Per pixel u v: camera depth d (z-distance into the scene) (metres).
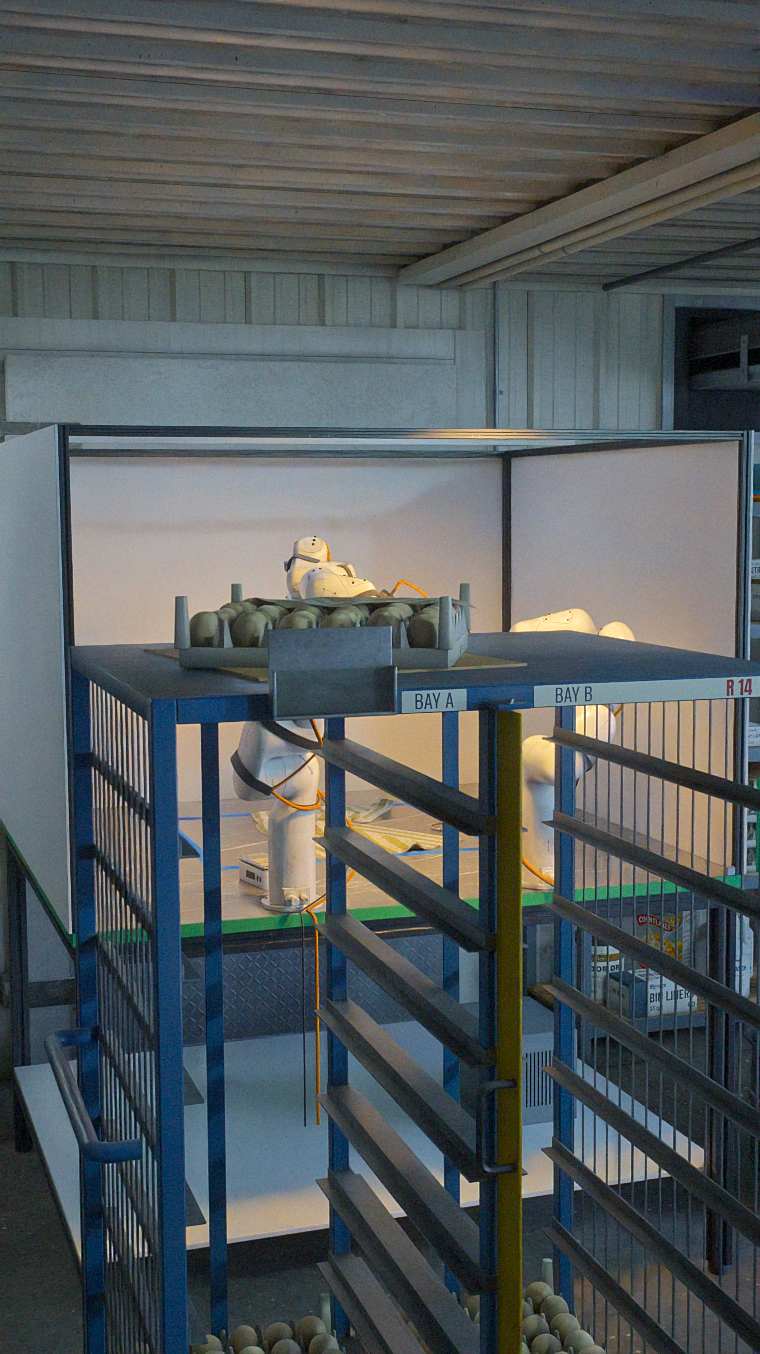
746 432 3.487
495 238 4.331
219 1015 2.327
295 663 1.638
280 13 2.521
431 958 5.244
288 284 5.020
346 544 4.582
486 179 3.812
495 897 1.749
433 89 2.986
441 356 5.155
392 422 5.026
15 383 4.679
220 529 4.464
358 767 2.168
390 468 4.601
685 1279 2.085
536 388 5.277
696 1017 5.141
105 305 4.845
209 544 4.458
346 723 4.636
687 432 3.438
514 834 1.692
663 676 1.773
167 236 4.536
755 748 5.107
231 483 4.461
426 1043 4.538
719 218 4.135
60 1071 1.990
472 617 4.726
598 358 5.335
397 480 4.611
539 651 2.083
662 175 3.457
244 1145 3.829
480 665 1.872
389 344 5.100
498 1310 1.793
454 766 2.397
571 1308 2.477
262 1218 3.440
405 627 1.887
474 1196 3.541
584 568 4.273
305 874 3.299
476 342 5.185
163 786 1.613
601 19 2.568
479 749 1.748
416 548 4.650
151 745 1.608
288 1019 5.119
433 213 4.249
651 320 5.395
